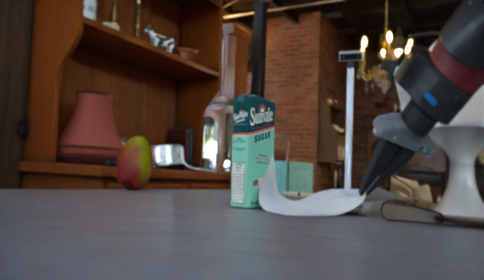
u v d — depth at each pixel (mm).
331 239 456
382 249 407
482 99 877
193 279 253
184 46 2428
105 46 1835
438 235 548
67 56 1553
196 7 2403
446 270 322
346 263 328
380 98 6116
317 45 5133
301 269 297
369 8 4933
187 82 2403
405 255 380
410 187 1254
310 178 4214
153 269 272
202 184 1908
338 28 5689
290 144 5224
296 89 5227
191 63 2095
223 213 687
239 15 5025
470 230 636
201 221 557
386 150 728
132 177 1225
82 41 1780
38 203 681
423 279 287
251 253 348
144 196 1011
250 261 315
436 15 5073
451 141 942
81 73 1873
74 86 1843
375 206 1134
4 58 1556
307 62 5182
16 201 695
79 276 245
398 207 1148
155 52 1885
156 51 1877
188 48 2205
